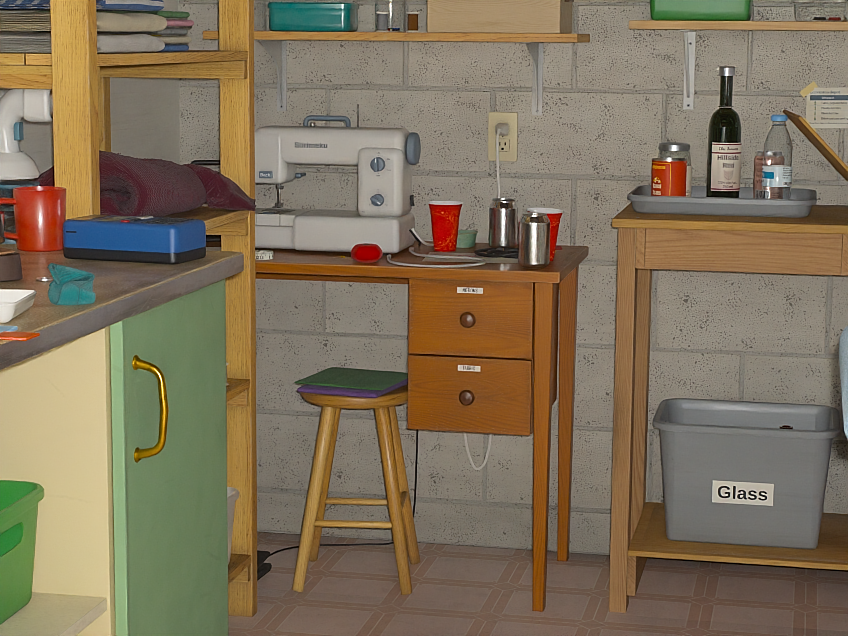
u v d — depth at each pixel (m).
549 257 3.824
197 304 2.695
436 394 3.898
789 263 3.743
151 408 2.522
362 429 4.447
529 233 3.792
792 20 4.086
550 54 4.210
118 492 2.439
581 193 4.245
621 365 3.849
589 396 4.314
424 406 3.907
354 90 4.323
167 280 2.493
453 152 4.295
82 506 2.440
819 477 3.877
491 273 3.796
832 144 4.107
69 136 2.906
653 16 3.958
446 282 3.856
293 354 4.455
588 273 4.269
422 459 4.426
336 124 4.345
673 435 3.920
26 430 2.441
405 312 4.377
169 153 4.364
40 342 2.082
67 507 2.445
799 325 4.186
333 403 3.985
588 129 4.219
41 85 2.943
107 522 2.436
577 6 4.187
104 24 2.946
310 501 4.042
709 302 4.221
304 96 4.349
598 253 4.258
